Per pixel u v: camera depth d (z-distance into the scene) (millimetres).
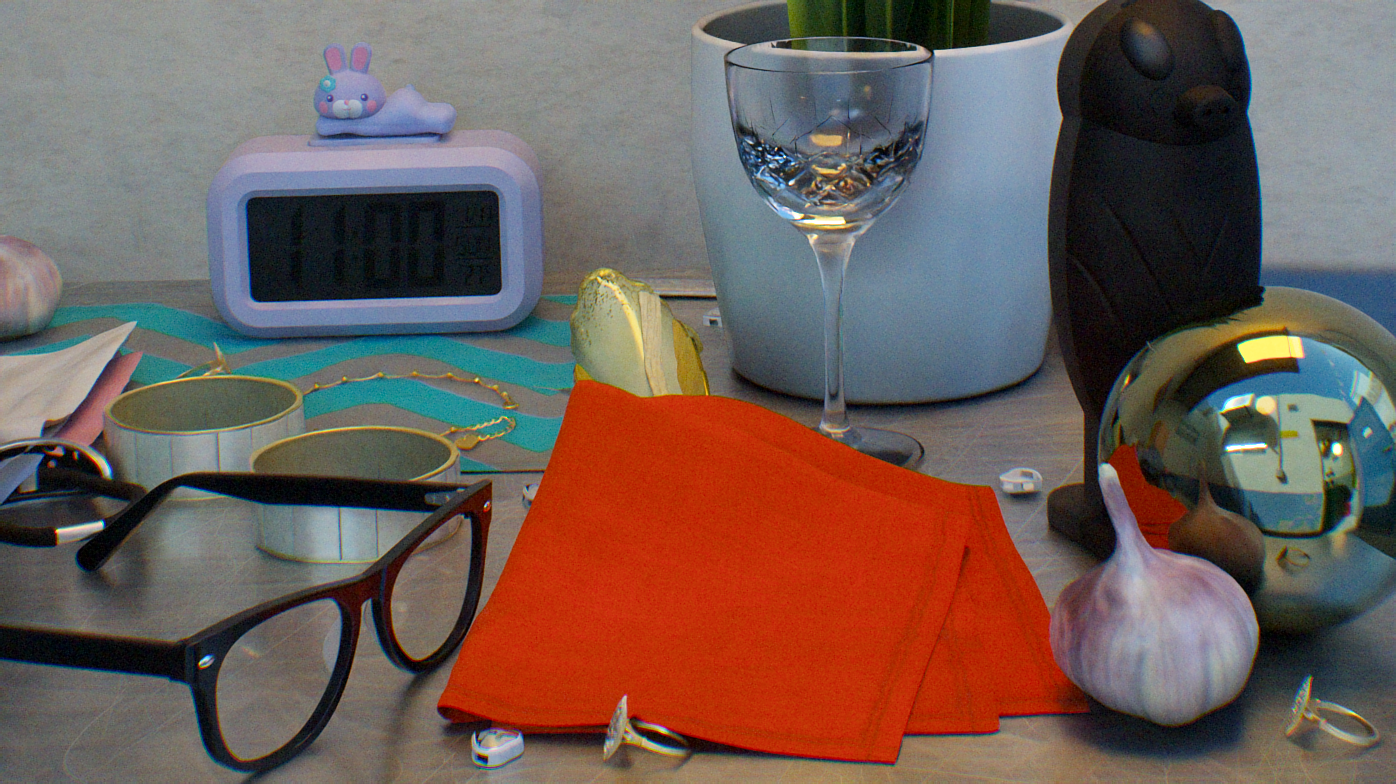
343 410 1027
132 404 973
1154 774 704
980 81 991
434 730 742
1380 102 1233
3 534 864
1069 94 852
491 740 721
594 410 837
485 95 1233
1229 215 848
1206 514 754
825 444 868
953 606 813
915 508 857
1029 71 1003
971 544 864
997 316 1017
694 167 1049
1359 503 748
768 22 1110
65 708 762
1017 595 824
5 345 1127
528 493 918
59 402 992
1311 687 757
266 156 1110
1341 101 1233
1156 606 722
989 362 1021
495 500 926
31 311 1117
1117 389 792
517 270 1114
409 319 1116
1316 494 746
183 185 1239
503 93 1232
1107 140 842
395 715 752
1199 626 718
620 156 1237
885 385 1013
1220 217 846
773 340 1026
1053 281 863
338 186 1107
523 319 1124
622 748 728
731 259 1032
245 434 930
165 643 696
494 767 718
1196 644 716
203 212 1241
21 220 1241
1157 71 832
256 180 1106
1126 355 849
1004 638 791
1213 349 768
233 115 1234
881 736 726
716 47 1020
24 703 766
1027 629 797
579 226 1242
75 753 732
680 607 811
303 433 925
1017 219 1008
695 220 1241
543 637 786
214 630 697
